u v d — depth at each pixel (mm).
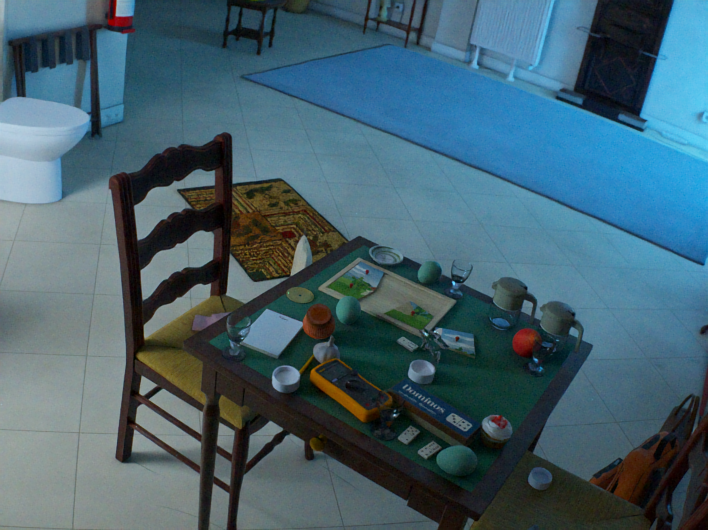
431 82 6503
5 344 2614
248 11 7719
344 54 6776
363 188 4339
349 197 4203
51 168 3482
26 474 2129
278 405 1565
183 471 2290
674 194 5292
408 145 5069
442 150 5078
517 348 1821
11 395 2401
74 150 4114
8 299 2845
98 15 4063
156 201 3766
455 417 1550
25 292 2908
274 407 1626
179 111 4887
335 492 2338
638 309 3712
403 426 1557
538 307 3550
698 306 3864
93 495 2125
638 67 6566
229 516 2066
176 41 6317
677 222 4825
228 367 1617
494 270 3784
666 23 6264
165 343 2075
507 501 1786
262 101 5318
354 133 5080
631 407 2988
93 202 3641
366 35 7633
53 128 3283
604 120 6620
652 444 2183
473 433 1518
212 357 1635
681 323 3669
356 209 4090
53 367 2569
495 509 1758
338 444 1561
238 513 2189
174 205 3763
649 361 3312
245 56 6232
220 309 2265
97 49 4169
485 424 1540
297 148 4677
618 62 6652
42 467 2169
